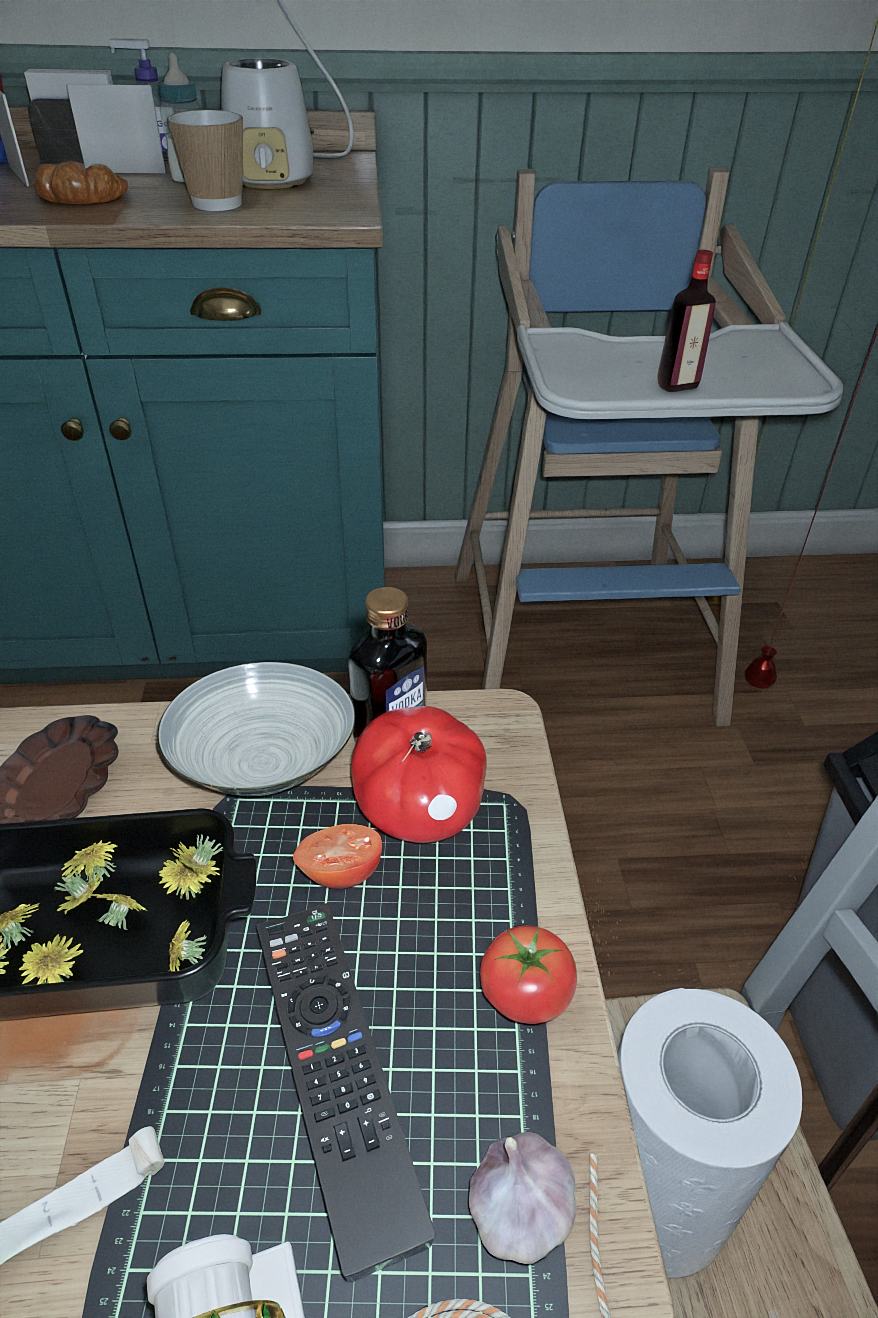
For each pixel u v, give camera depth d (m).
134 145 1.447
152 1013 0.568
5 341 1.372
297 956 0.579
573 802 1.662
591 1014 0.572
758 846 1.595
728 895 1.517
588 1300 0.459
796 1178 0.777
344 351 1.417
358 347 1.414
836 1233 0.747
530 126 1.627
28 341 1.374
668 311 1.862
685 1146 0.585
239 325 1.387
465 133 1.626
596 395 1.235
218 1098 0.527
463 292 1.807
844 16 1.557
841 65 1.590
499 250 1.573
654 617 2.079
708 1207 0.621
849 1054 1.173
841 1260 0.733
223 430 1.497
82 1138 0.513
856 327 1.915
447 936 0.608
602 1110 0.528
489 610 1.817
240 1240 0.420
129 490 1.548
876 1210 1.168
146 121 1.427
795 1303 0.711
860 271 1.839
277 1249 0.459
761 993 0.876
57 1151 0.507
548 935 0.562
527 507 1.532
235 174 1.310
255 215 1.317
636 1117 0.606
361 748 0.657
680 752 1.761
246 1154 0.505
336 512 1.615
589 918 1.478
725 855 1.579
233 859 0.594
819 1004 1.252
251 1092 0.530
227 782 0.680
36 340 1.374
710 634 2.036
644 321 1.872
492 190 1.690
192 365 1.415
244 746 0.721
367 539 1.647
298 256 1.321
